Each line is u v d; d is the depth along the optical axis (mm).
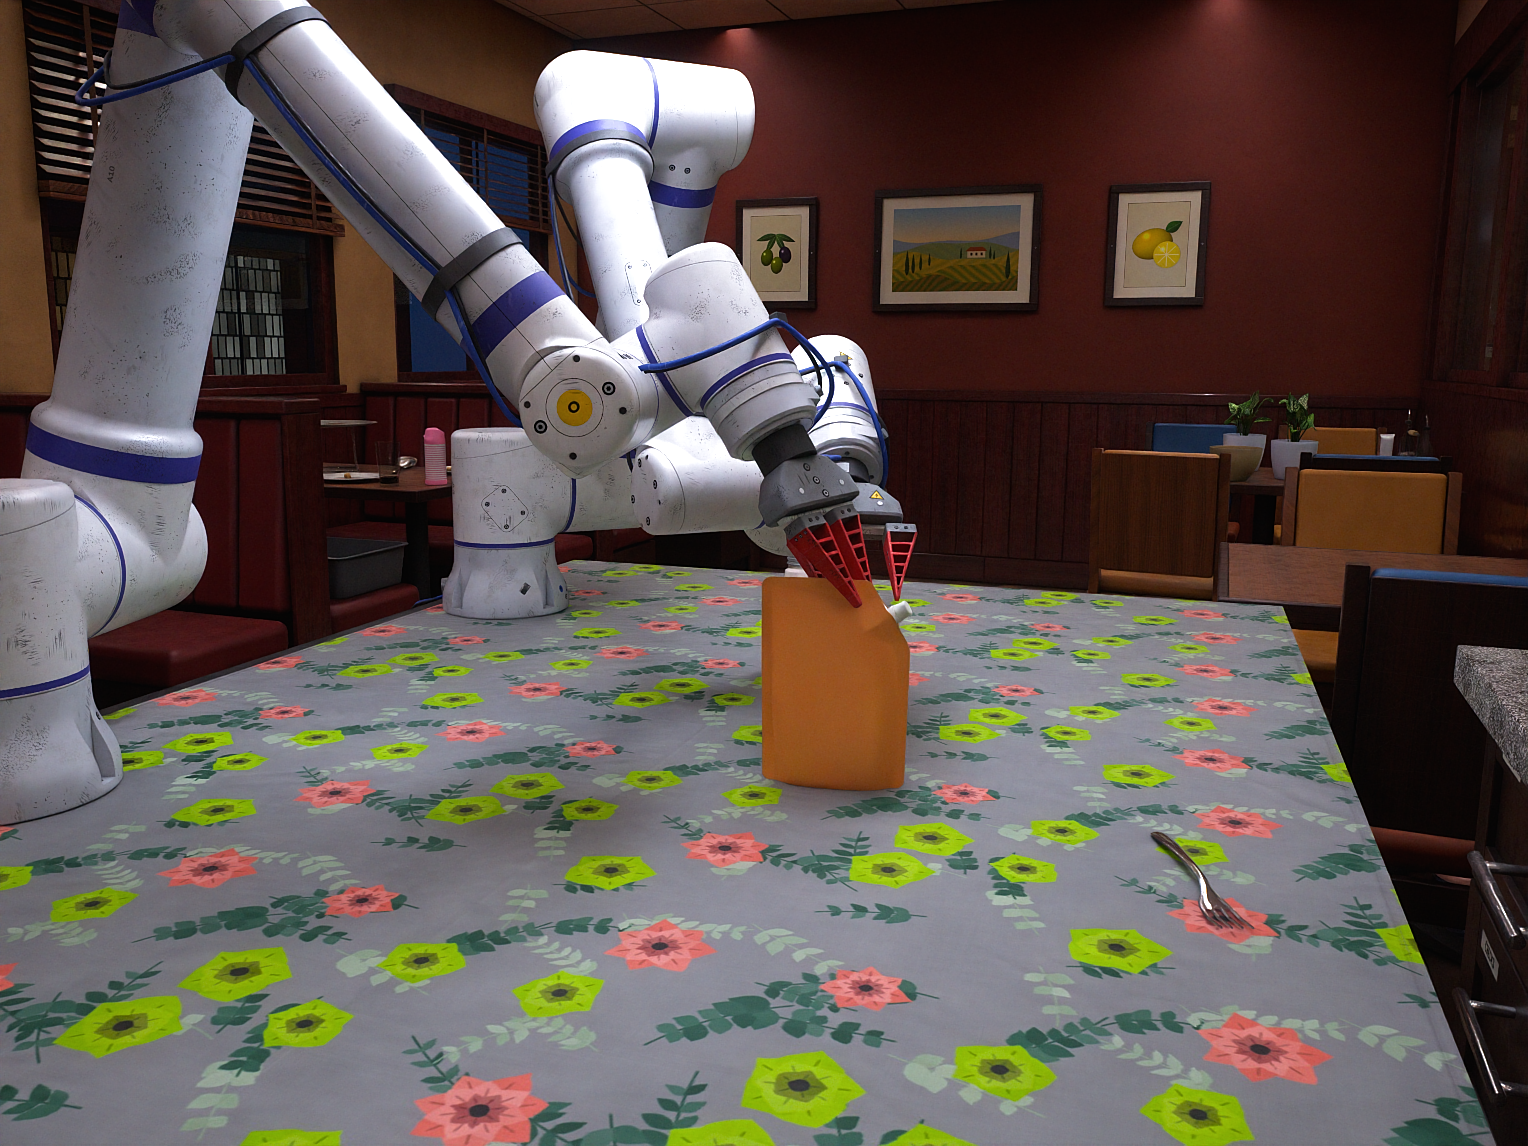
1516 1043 1033
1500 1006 1046
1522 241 4071
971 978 817
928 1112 672
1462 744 1763
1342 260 5787
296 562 3461
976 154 6294
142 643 3162
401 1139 646
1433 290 5581
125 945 855
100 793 1134
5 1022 756
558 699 1470
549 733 1338
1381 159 5668
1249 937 878
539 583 1947
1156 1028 758
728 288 1167
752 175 6725
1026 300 6306
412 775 1203
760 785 1181
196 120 1158
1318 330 5869
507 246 1040
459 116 5890
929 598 2098
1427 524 3233
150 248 1172
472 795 1149
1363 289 5775
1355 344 5823
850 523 1188
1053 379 6333
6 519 1054
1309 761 1262
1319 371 5895
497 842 1039
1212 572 3921
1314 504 3321
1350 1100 686
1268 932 886
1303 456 3889
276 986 801
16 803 1069
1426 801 1804
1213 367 6057
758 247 6762
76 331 1189
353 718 1388
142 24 1132
